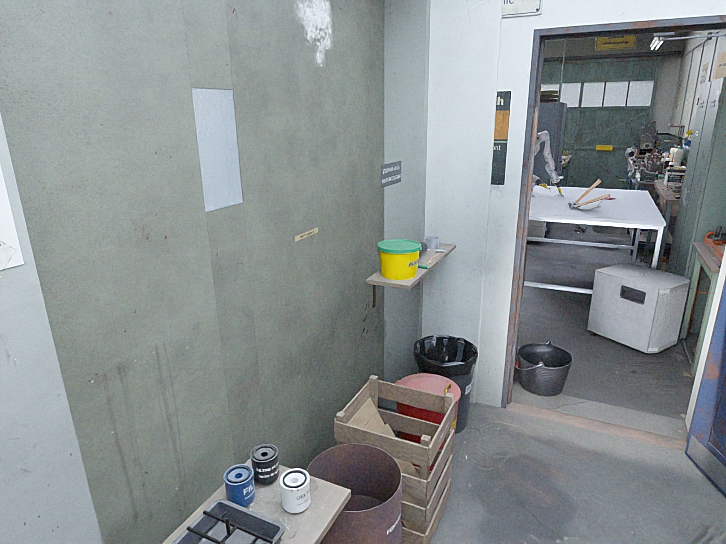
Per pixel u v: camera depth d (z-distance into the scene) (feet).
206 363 5.171
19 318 2.671
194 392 5.059
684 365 10.866
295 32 5.857
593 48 30.870
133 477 4.462
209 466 5.423
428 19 7.822
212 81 4.738
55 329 3.618
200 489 5.332
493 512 6.956
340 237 7.586
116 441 4.242
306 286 6.842
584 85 31.476
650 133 26.728
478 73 7.809
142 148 4.111
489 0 7.433
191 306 4.867
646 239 19.321
